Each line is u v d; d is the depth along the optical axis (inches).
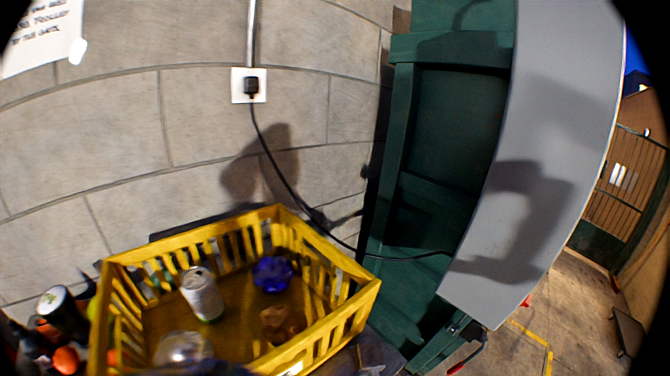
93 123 9.04
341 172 28.73
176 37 10.54
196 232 13.66
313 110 21.69
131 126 11.30
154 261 11.93
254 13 12.59
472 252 11.35
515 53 6.24
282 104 19.14
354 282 47.71
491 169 9.44
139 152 12.49
